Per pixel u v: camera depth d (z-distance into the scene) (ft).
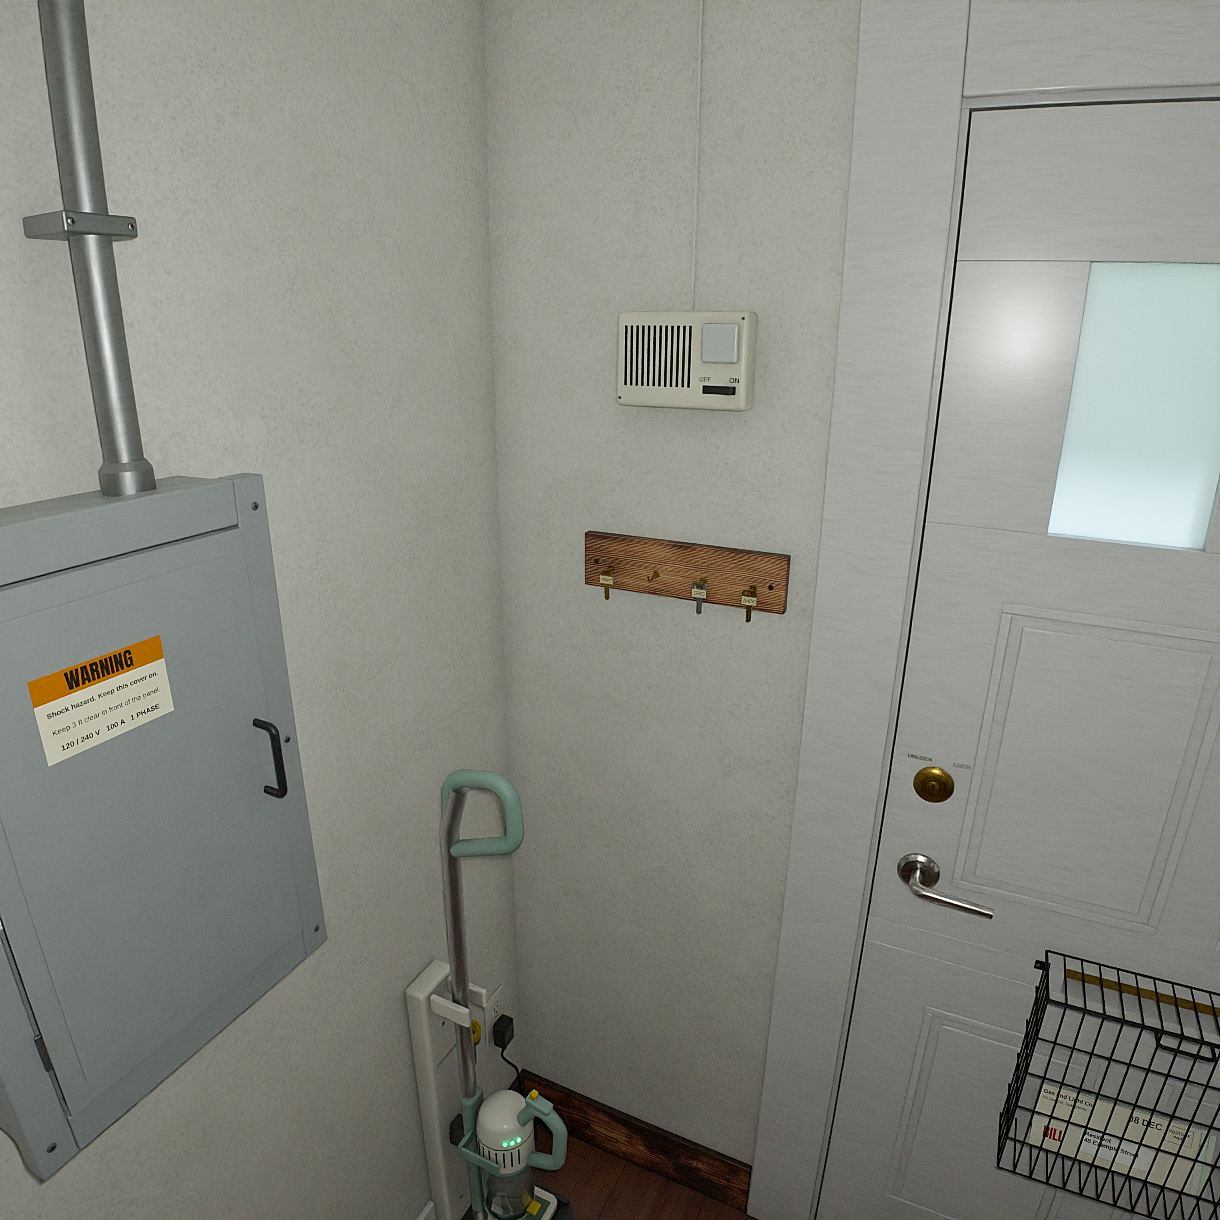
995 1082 4.262
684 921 4.913
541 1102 4.438
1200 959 3.606
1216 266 2.905
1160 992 3.735
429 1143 4.830
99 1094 2.319
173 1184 3.130
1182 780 3.431
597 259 3.930
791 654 4.092
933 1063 4.403
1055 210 3.040
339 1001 3.963
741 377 3.624
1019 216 3.101
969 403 3.389
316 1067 3.867
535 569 4.635
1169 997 3.846
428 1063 4.565
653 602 4.357
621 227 3.830
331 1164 4.072
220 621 2.510
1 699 1.932
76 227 2.106
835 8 3.157
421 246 3.694
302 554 3.336
